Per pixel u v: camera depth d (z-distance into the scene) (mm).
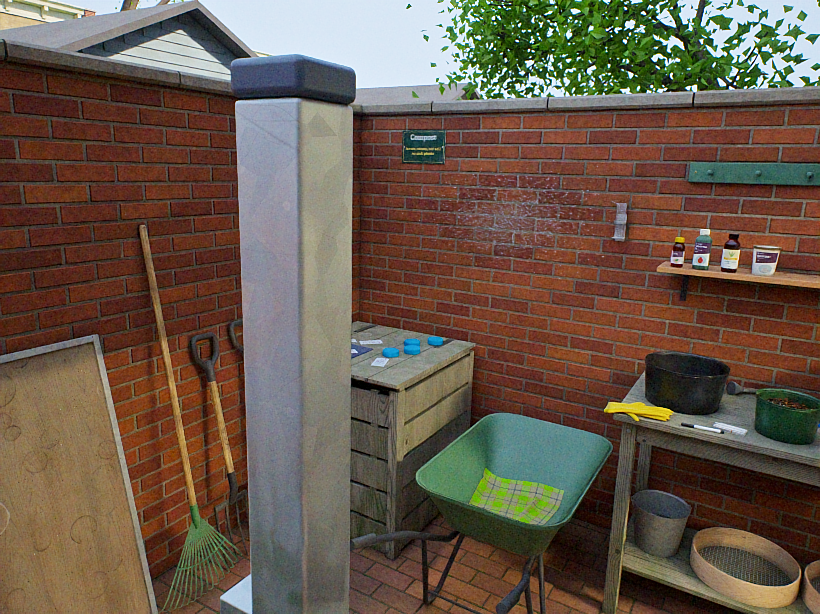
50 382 2016
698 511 2764
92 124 2066
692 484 2755
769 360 2507
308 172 187
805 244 2373
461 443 2648
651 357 2455
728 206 2485
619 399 2864
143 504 2462
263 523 221
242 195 198
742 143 2422
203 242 2533
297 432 204
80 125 2032
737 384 2455
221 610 251
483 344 3187
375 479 2719
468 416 3224
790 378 2480
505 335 3109
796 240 2389
